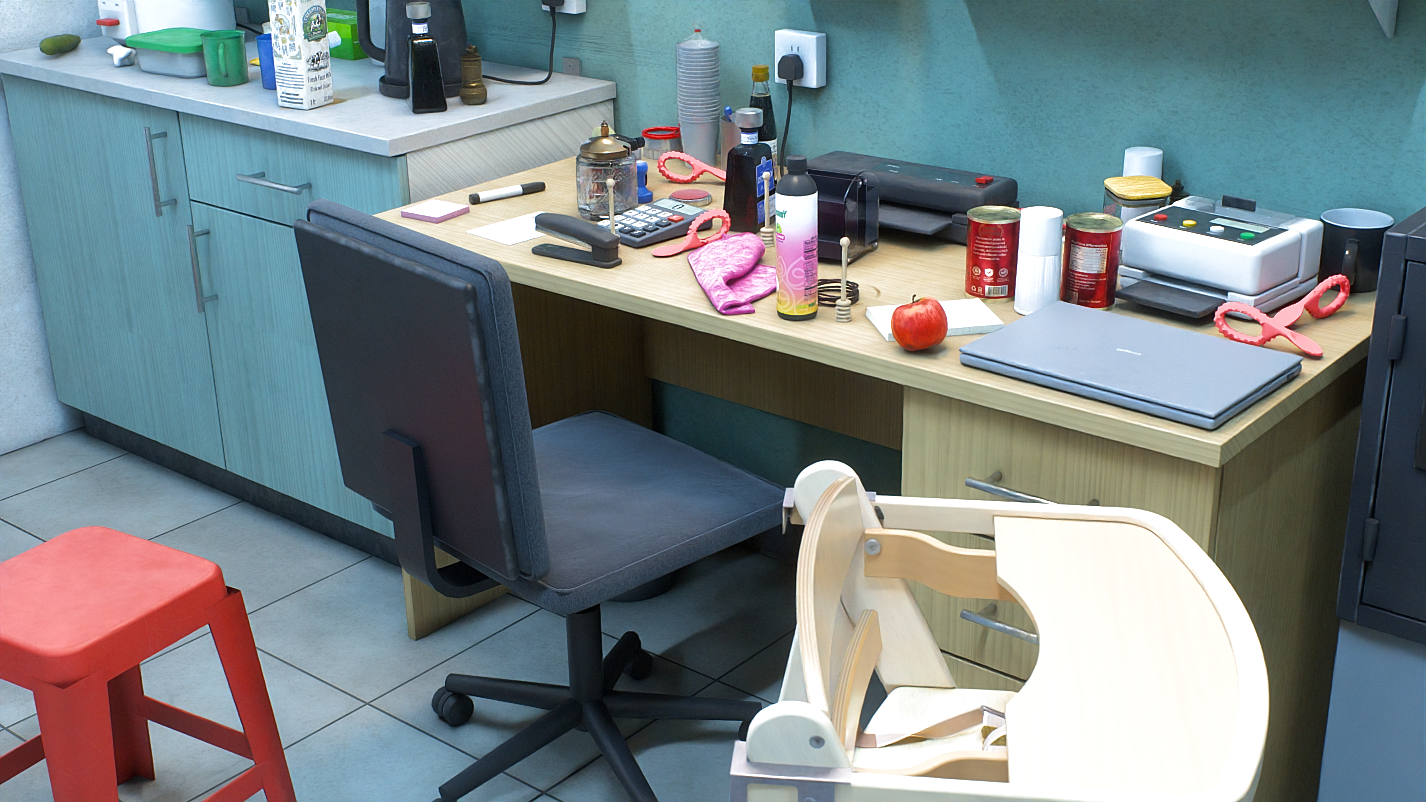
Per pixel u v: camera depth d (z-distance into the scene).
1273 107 2.411
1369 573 2.133
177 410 3.509
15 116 3.569
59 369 3.772
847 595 1.751
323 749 2.702
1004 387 2.029
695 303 2.329
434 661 2.942
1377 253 2.294
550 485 2.495
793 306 2.246
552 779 2.615
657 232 2.578
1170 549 1.657
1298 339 2.105
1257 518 2.032
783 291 2.246
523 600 3.134
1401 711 2.181
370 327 2.221
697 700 2.630
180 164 3.237
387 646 2.991
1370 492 2.099
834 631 1.769
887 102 2.818
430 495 2.260
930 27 2.725
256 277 3.189
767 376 3.122
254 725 2.371
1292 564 2.167
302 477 3.291
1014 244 2.284
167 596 2.227
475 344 2.044
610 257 2.479
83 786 2.138
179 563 2.311
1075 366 2.024
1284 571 2.149
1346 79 2.335
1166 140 2.527
